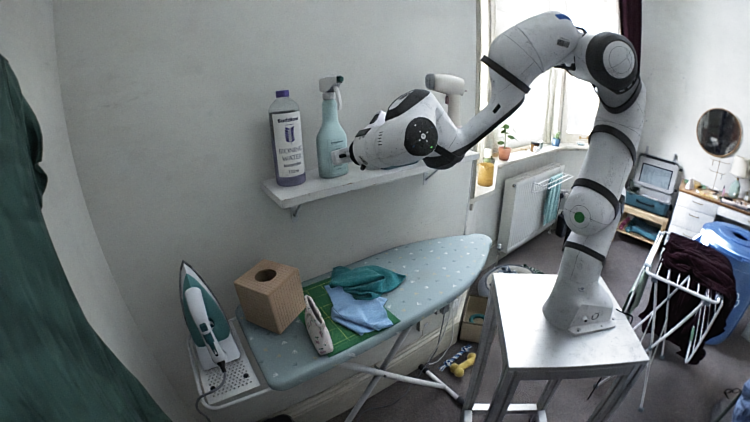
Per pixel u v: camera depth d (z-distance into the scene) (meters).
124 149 0.611
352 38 0.882
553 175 2.585
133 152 0.627
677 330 1.313
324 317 0.849
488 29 1.714
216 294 0.870
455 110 1.037
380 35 0.932
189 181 0.738
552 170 2.540
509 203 2.308
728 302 0.785
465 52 1.170
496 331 1.868
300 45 0.800
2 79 0.166
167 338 0.800
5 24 0.230
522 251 2.746
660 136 2.493
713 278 0.899
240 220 0.857
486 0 1.607
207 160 0.752
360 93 0.961
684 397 1.105
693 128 2.169
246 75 0.743
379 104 1.015
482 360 1.105
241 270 0.901
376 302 0.900
